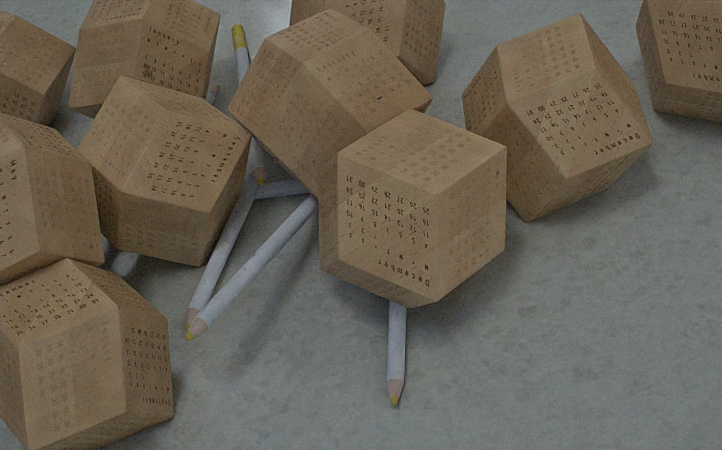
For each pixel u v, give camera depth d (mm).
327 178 564
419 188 531
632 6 748
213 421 571
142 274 659
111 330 526
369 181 537
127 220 611
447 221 536
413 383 563
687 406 518
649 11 617
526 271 600
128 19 686
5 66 725
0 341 532
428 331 585
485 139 557
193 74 709
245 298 628
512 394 545
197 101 650
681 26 609
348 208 543
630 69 701
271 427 561
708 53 605
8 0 935
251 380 585
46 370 522
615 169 603
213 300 558
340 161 540
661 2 612
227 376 590
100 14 710
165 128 607
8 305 541
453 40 759
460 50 750
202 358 603
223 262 640
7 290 548
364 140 547
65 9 901
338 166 540
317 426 556
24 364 520
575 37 598
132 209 604
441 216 533
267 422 563
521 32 751
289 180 679
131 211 605
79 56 706
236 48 784
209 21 732
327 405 564
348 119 599
